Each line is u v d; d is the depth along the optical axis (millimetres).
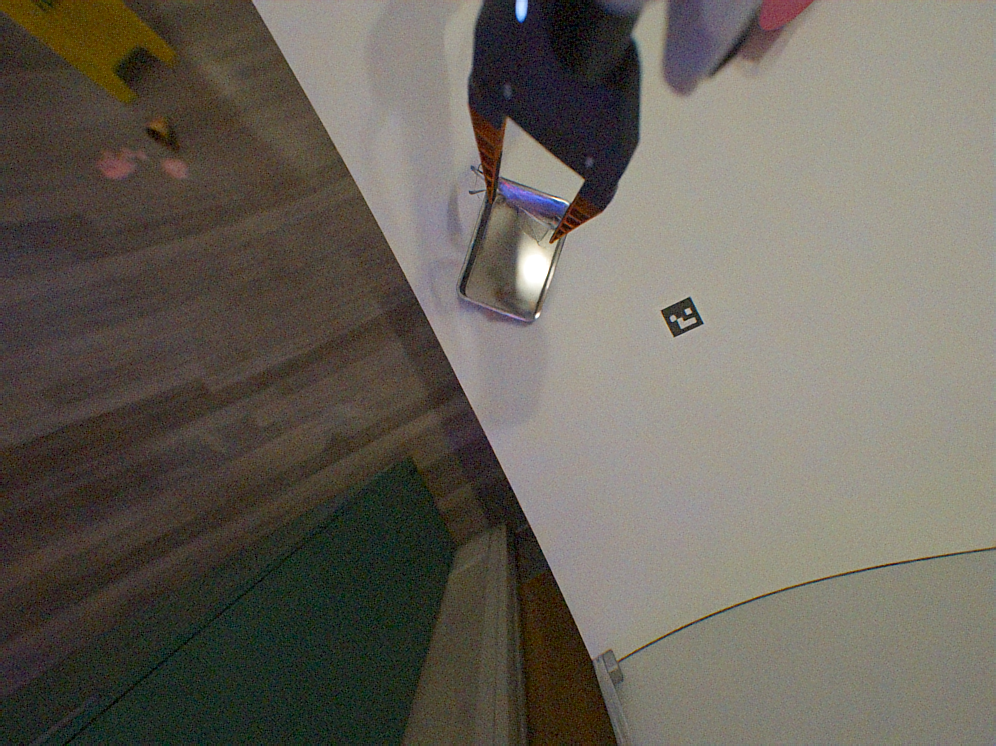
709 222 429
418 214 430
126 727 379
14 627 1129
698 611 417
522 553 988
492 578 856
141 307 1151
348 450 1138
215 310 1151
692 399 423
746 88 433
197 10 1173
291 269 1156
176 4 1173
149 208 1159
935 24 433
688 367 424
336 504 766
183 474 1137
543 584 820
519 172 431
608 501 420
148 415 1143
